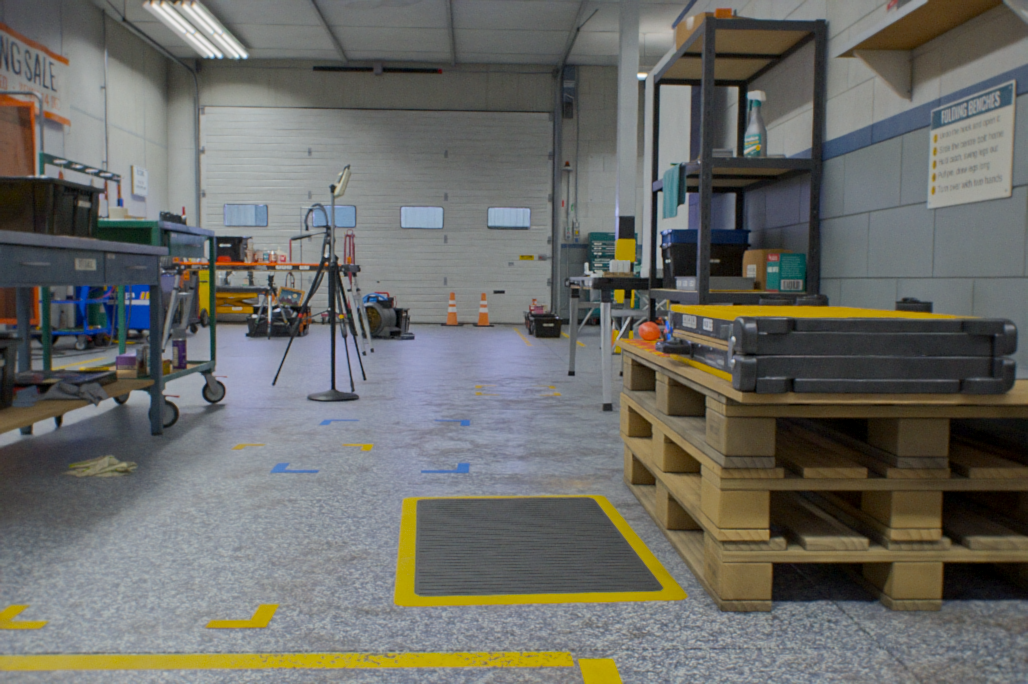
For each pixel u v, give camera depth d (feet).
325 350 26.996
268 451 11.273
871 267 10.028
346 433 12.634
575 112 43.474
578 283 17.766
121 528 7.774
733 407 5.806
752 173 12.848
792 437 7.020
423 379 19.496
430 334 35.253
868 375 5.356
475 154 43.278
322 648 5.301
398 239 43.343
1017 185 7.360
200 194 43.004
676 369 7.056
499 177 43.349
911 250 9.120
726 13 11.439
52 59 30.679
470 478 9.861
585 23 36.285
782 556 5.934
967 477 5.954
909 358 5.359
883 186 9.753
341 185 15.685
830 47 11.228
